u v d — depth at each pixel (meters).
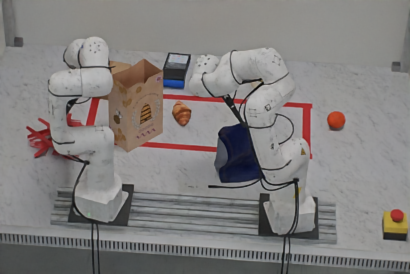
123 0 3.832
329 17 3.820
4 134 3.568
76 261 3.847
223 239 3.225
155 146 3.545
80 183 3.229
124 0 3.832
